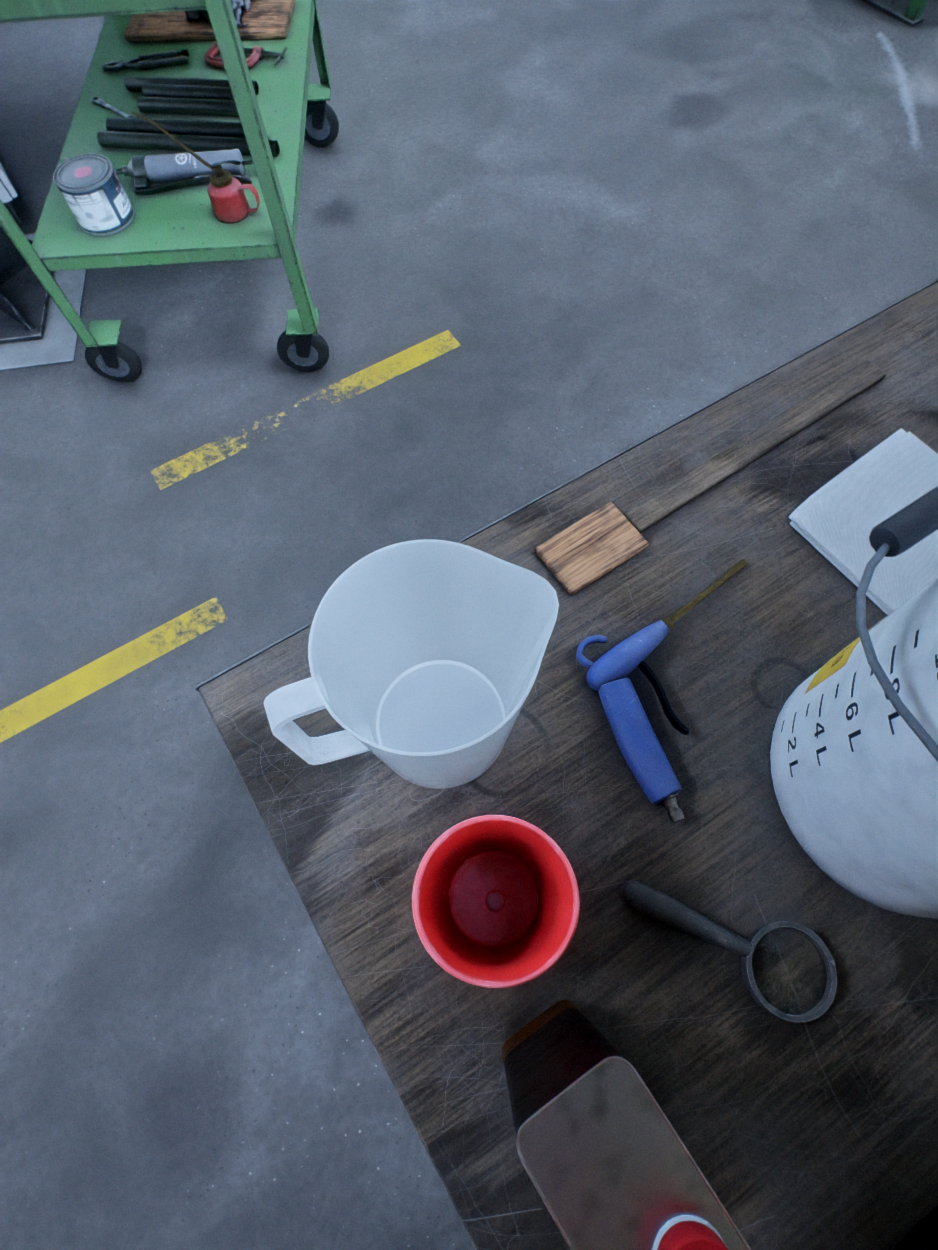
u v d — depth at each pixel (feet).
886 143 7.411
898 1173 1.431
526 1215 1.411
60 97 7.931
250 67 5.688
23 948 4.239
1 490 5.649
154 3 3.555
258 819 4.548
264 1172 3.765
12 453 5.803
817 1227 1.396
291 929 4.273
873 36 8.288
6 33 8.537
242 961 4.201
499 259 6.698
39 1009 4.100
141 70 5.741
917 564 1.989
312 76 8.023
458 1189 1.431
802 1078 1.504
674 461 2.185
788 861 1.691
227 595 5.228
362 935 1.634
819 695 1.570
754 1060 1.520
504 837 1.562
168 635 5.096
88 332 5.427
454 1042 1.541
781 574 2.016
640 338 6.255
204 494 5.607
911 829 1.241
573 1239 0.910
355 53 8.212
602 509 2.079
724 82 7.895
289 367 6.156
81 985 4.152
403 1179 3.747
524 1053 1.327
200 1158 3.793
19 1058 3.996
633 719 1.766
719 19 8.457
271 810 1.755
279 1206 3.701
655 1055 1.526
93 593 5.247
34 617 5.170
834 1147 1.451
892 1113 1.475
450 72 8.022
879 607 1.970
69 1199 3.718
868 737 1.301
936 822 1.165
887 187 7.105
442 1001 1.575
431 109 7.723
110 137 5.209
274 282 6.603
